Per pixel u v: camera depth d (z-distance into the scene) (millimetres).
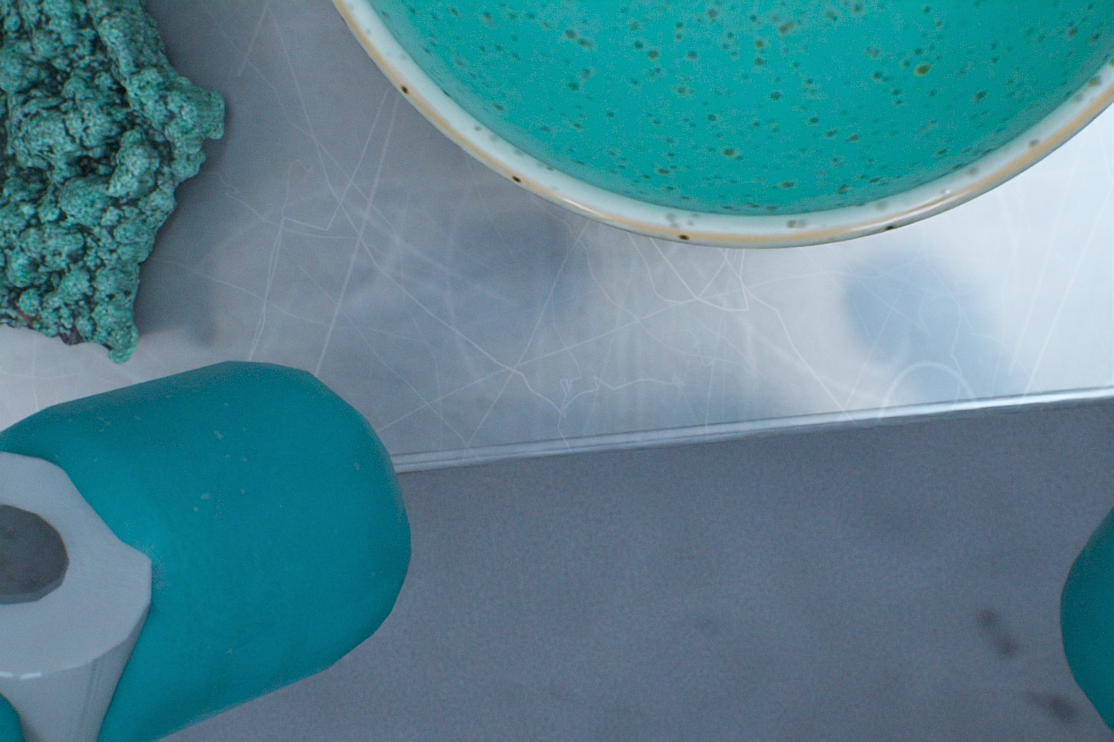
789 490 1189
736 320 319
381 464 115
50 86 310
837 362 317
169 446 106
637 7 290
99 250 309
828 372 318
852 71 282
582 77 279
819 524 1190
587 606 1215
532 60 275
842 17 288
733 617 1204
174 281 330
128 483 103
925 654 1192
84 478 103
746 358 319
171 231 329
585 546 1210
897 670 1196
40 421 107
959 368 315
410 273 324
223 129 318
